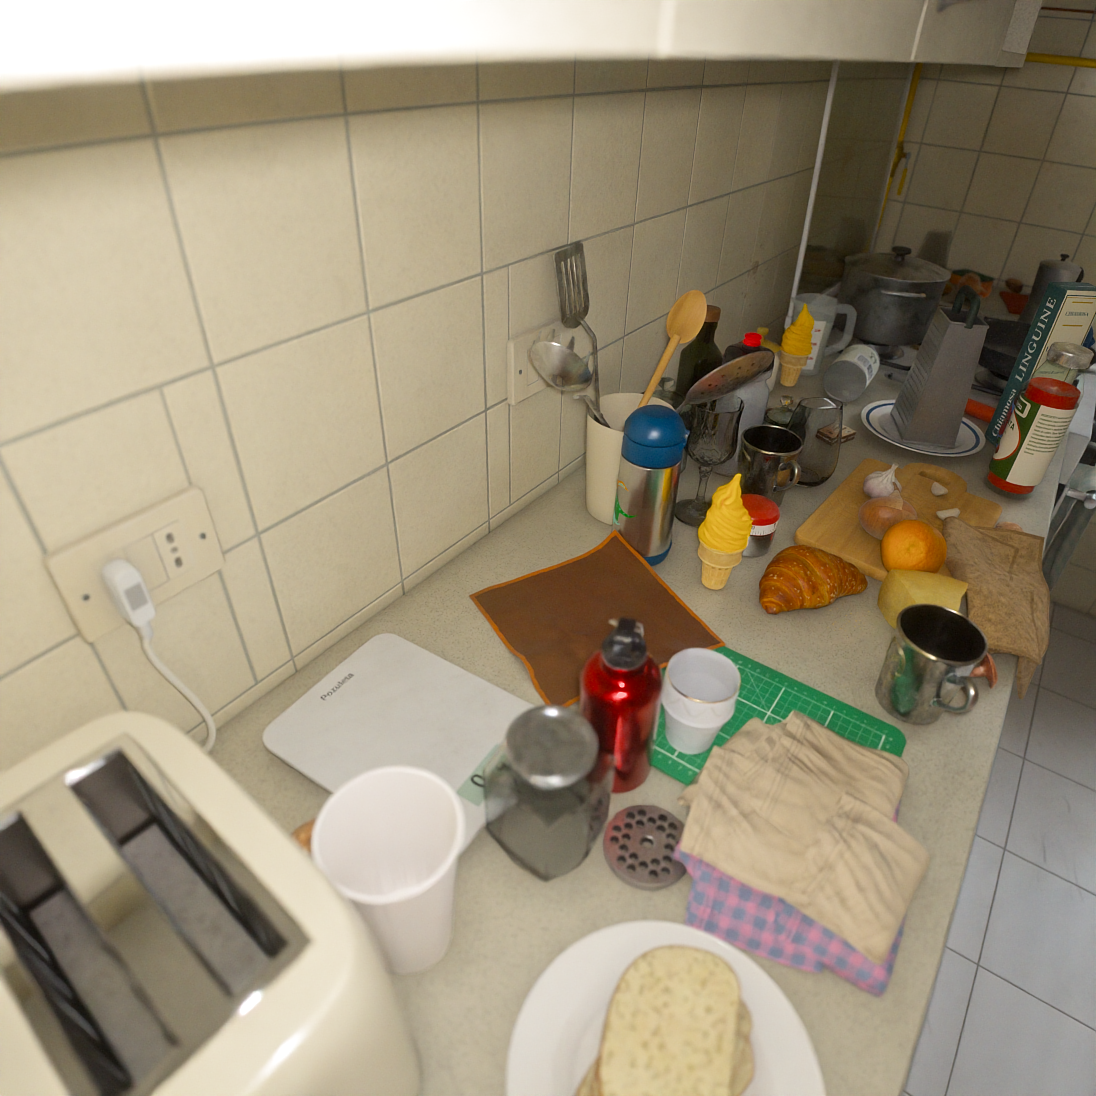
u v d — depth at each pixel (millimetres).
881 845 523
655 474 765
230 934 381
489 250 700
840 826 531
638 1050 403
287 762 595
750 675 706
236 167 463
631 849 548
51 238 391
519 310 777
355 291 585
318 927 320
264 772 604
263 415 558
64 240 397
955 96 1738
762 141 1127
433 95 571
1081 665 1978
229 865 341
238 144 458
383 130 545
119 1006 349
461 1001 465
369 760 597
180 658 580
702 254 1103
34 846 375
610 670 520
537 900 522
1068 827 1560
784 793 565
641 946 482
